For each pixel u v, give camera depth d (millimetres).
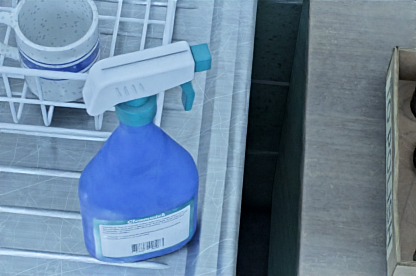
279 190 1755
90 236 987
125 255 1007
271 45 1670
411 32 1181
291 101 1637
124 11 1196
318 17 1189
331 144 1099
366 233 1044
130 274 1022
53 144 1099
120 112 852
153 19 1191
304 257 1029
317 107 1124
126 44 1171
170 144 917
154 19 1191
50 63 1033
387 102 1102
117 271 1023
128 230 969
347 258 1029
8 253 1028
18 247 1034
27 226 1047
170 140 921
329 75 1147
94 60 1064
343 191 1069
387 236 1023
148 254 1016
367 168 1085
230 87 1135
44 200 1063
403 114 1117
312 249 1033
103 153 912
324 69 1151
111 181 917
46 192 1068
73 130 1077
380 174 1081
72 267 1024
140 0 1201
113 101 832
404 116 1116
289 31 1639
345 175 1080
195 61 825
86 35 1026
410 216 1051
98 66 822
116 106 852
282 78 1737
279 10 1601
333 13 1193
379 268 1024
